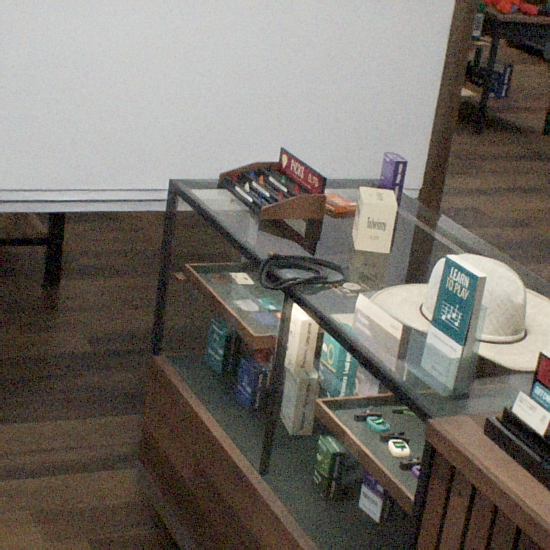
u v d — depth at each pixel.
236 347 3.318
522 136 8.377
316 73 3.359
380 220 2.871
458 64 5.582
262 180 3.150
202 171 3.332
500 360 2.384
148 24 3.128
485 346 2.442
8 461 3.715
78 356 4.428
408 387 2.266
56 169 3.171
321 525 2.708
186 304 4.987
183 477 3.218
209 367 3.361
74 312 4.775
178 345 4.621
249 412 3.151
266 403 3.208
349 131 3.462
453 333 2.245
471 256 2.566
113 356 4.464
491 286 2.449
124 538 3.422
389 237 2.885
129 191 3.277
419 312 2.563
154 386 3.385
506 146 8.065
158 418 3.365
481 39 5.735
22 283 4.971
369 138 3.495
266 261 2.734
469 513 2.080
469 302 2.206
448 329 2.258
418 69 3.476
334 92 3.400
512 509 1.932
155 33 3.144
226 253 5.582
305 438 3.062
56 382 4.223
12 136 3.096
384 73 3.439
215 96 3.269
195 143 3.295
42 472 3.682
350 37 3.359
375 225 2.875
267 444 2.841
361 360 2.381
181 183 3.218
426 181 5.740
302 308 2.593
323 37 3.328
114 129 3.193
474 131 8.260
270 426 2.826
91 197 3.242
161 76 3.191
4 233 4.848
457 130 8.297
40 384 4.194
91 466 3.749
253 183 3.168
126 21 3.104
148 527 3.487
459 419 2.153
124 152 3.226
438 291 2.282
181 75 3.211
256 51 3.268
